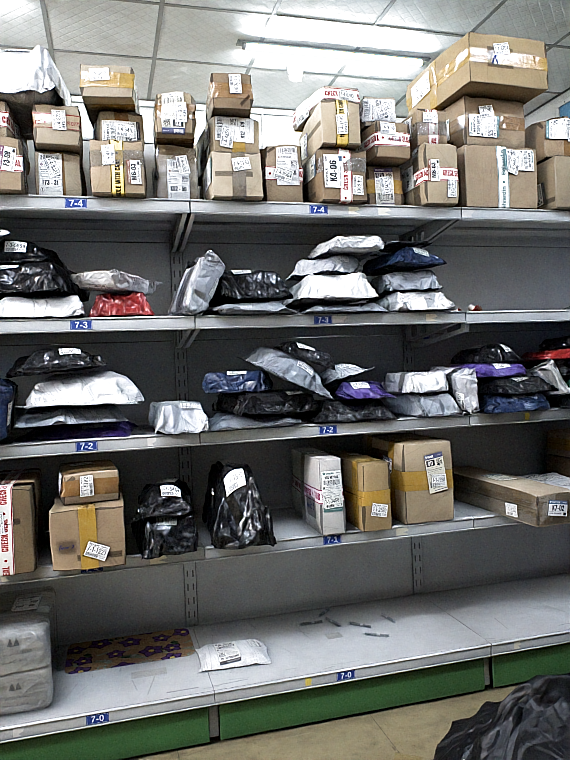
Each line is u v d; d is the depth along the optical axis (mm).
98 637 2287
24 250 1853
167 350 2355
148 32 3720
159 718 1854
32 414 1837
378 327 2573
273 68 4220
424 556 2621
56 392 1818
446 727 1938
